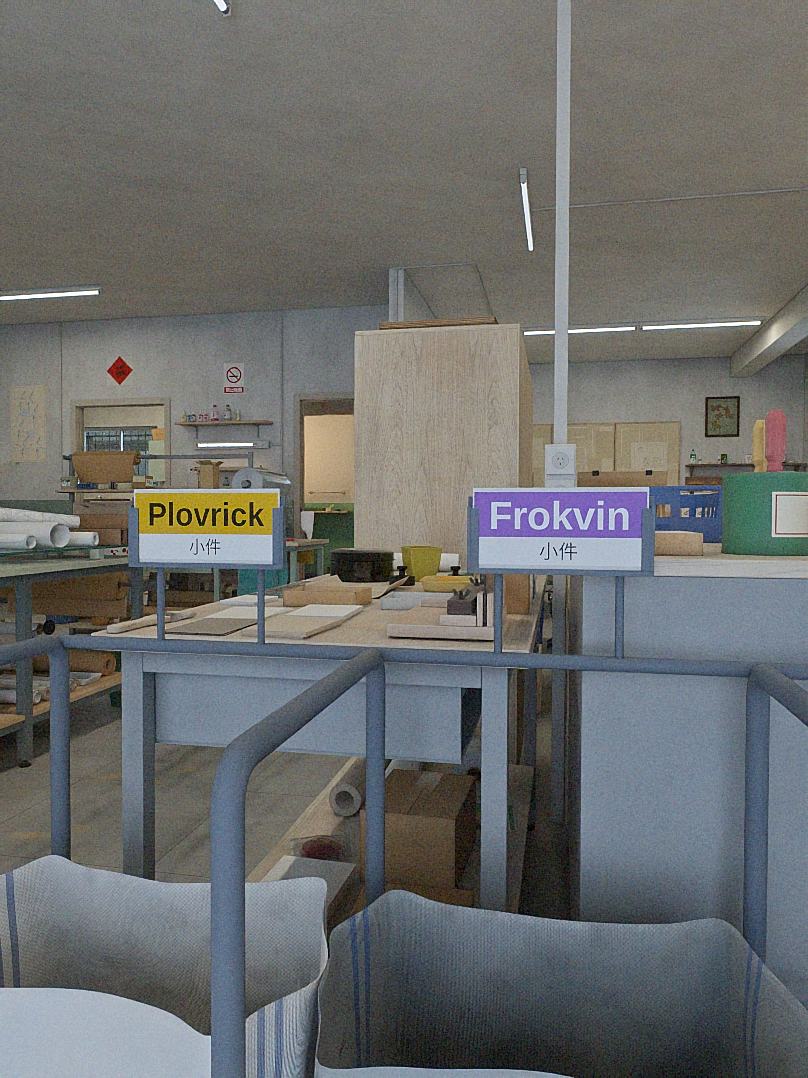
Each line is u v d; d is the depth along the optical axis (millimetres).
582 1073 815
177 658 1103
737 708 917
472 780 1720
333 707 1098
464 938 827
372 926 833
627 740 944
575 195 4716
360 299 7007
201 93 3588
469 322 2491
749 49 3236
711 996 801
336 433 9149
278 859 1651
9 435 8007
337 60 3324
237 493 954
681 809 932
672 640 930
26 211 4995
